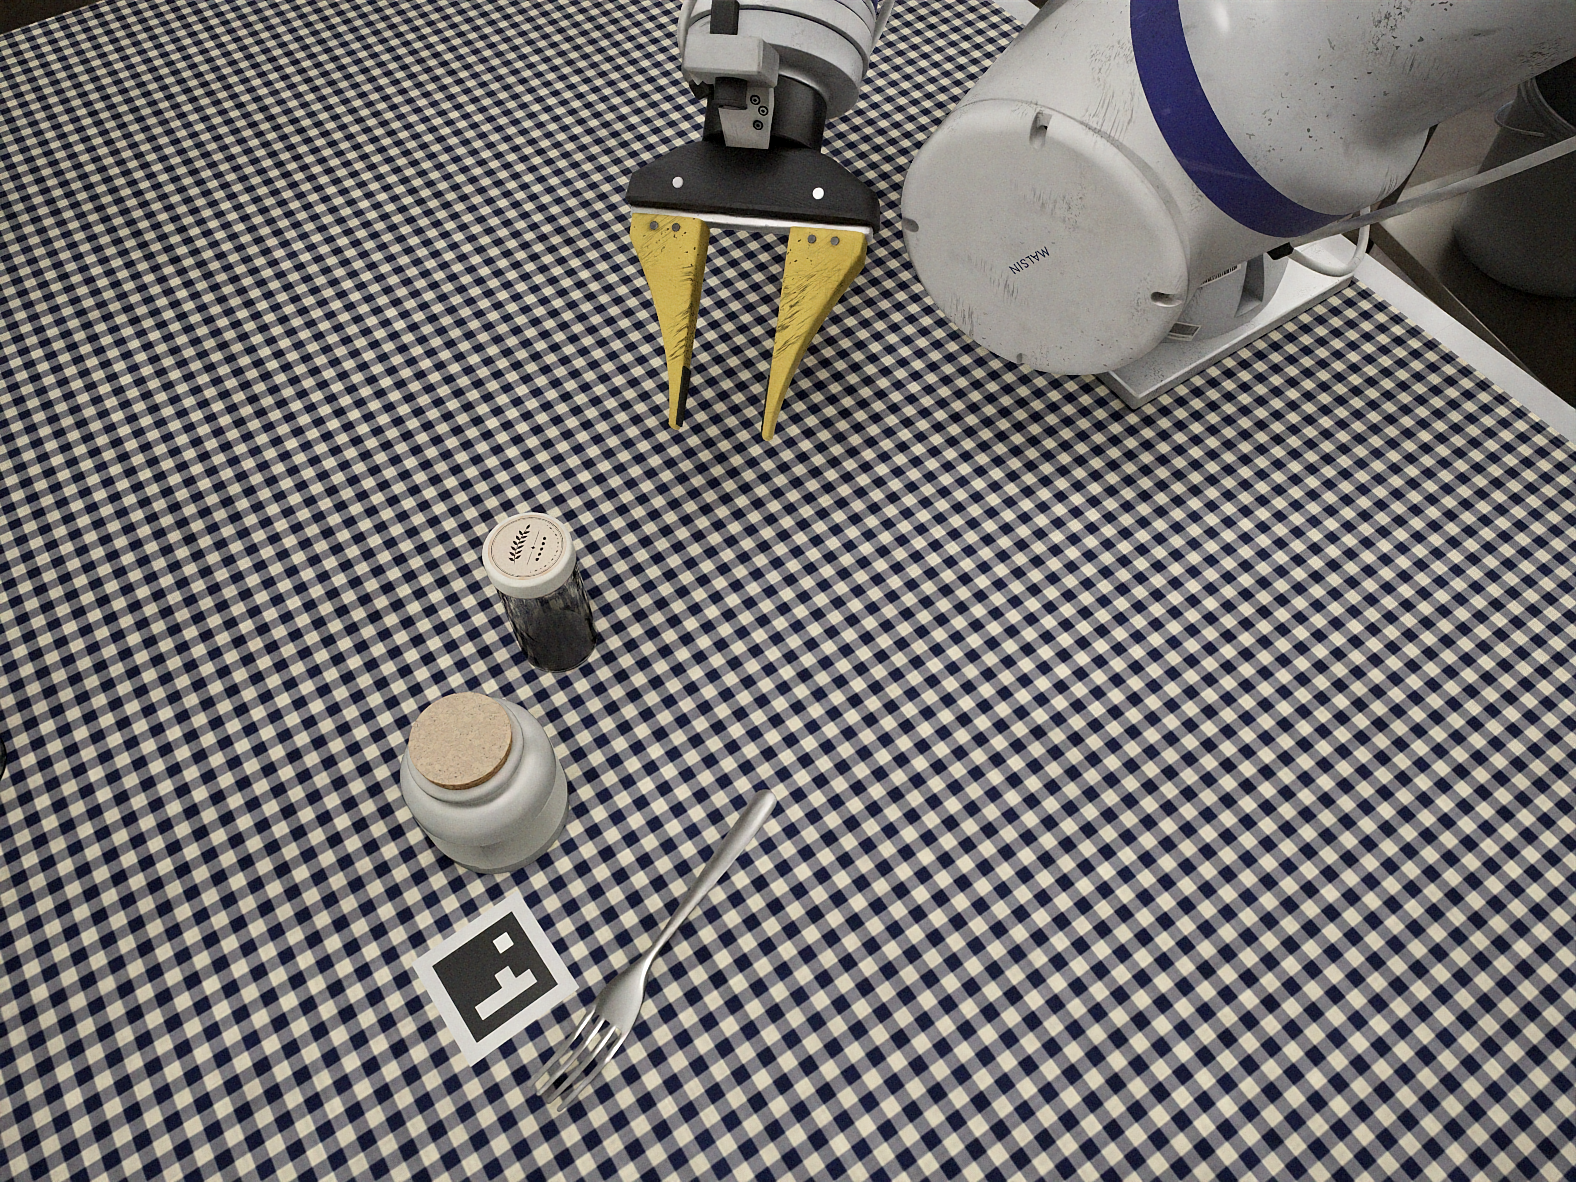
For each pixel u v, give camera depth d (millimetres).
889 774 680
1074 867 650
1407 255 1859
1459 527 766
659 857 655
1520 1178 566
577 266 902
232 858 658
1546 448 799
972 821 664
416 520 778
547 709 704
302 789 679
